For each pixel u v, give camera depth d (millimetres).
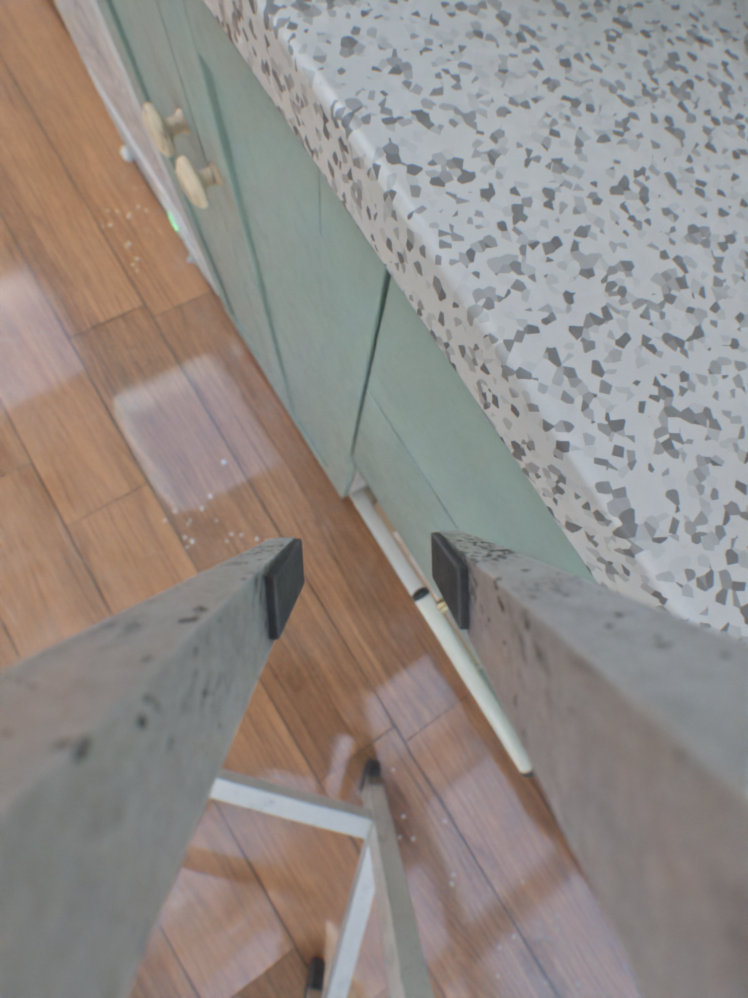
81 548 879
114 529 894
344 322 262
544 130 130
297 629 902
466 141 125
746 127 142
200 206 341
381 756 875
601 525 116
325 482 969
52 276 981
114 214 1030
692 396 118
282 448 972
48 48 1099
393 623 929
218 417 967
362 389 308
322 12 128
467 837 865
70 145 1052
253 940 785
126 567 883
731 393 120
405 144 122
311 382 503
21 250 984
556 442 114
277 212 280
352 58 126
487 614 64
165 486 924
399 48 129
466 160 124
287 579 86
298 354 481
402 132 123
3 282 964
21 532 870
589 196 127
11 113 1049
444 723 902
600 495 111
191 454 944
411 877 839
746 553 111
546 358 115
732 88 145
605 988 842
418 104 126
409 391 228
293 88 136
